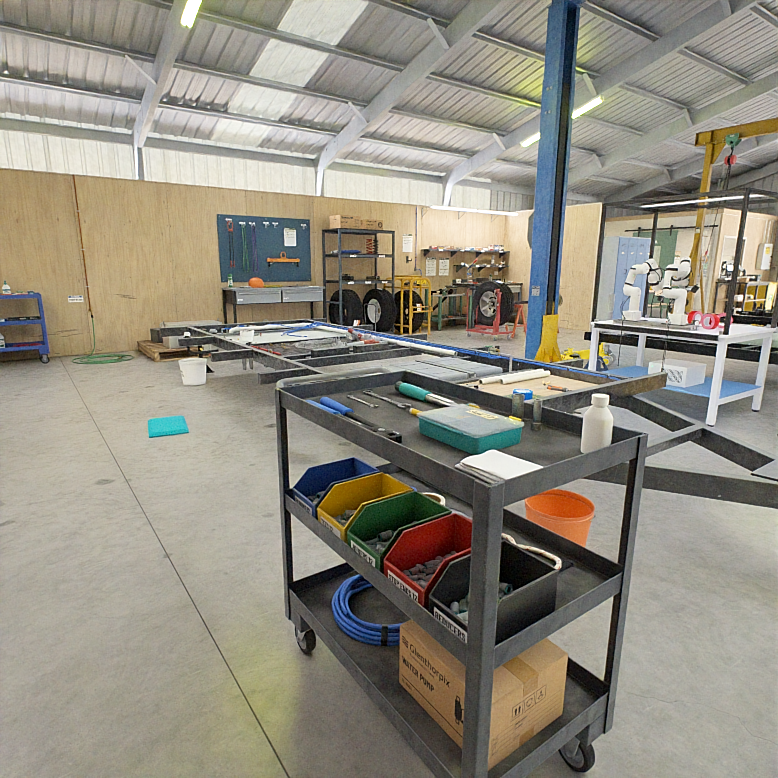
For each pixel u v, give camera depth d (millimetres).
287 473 1581
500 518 860
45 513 2642
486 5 5585
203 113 7170
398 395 1601
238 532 2460
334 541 1319
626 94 8533
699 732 1408
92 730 1408
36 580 2079
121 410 4533
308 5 5533
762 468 2042
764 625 1831
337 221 8784
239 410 4545
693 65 7930
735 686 1563
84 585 2048
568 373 3621
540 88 7941
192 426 4086
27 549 2306
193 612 1890
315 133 8148
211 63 6237
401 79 6865
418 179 10400
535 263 5622
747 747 1365
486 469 957
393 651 1422
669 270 4252
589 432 1088
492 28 6364
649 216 12832
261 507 2716
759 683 1575
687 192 14574
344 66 6715
